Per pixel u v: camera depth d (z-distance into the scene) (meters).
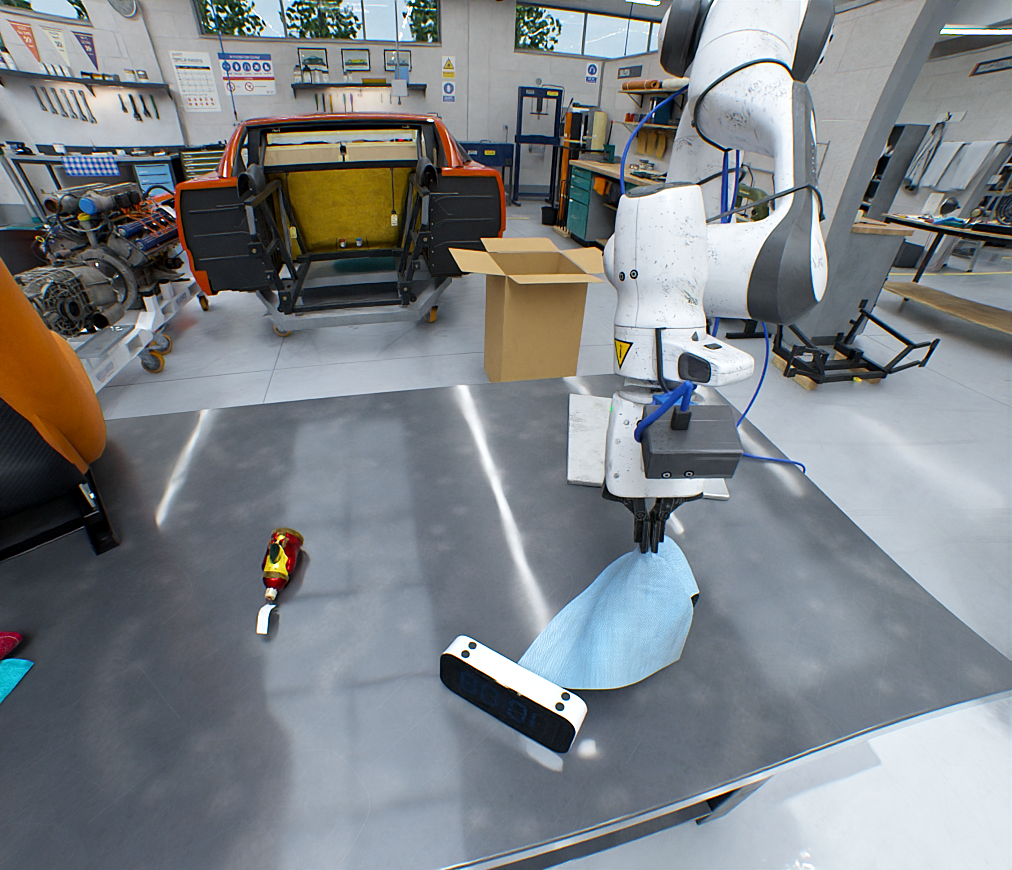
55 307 1.968
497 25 6.292
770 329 3.533
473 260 2.248
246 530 0.709
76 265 2.152
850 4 2.533
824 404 2.652
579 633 0.562
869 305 3.284
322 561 0.672
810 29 0.515
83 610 0.569
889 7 2.361
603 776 0.450
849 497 1.970
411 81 6.491
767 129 0.432
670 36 0.564
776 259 0.388
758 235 0.406
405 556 0.689
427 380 2.664
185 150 5.876
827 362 2.902
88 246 2.497
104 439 0.690
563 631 0.591
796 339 3.276
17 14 5.240
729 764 0.457
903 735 1.155
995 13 6.636
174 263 2.883
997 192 6.574
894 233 2.950
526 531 0.740
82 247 2.400
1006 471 2.167
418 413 0.994
